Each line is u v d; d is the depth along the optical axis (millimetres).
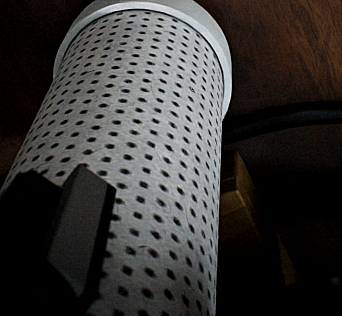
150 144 154
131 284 118
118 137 153
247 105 248
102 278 116
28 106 255
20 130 259
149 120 162
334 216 263
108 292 114
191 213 144
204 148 169
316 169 256
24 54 247
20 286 67
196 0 235
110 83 174
